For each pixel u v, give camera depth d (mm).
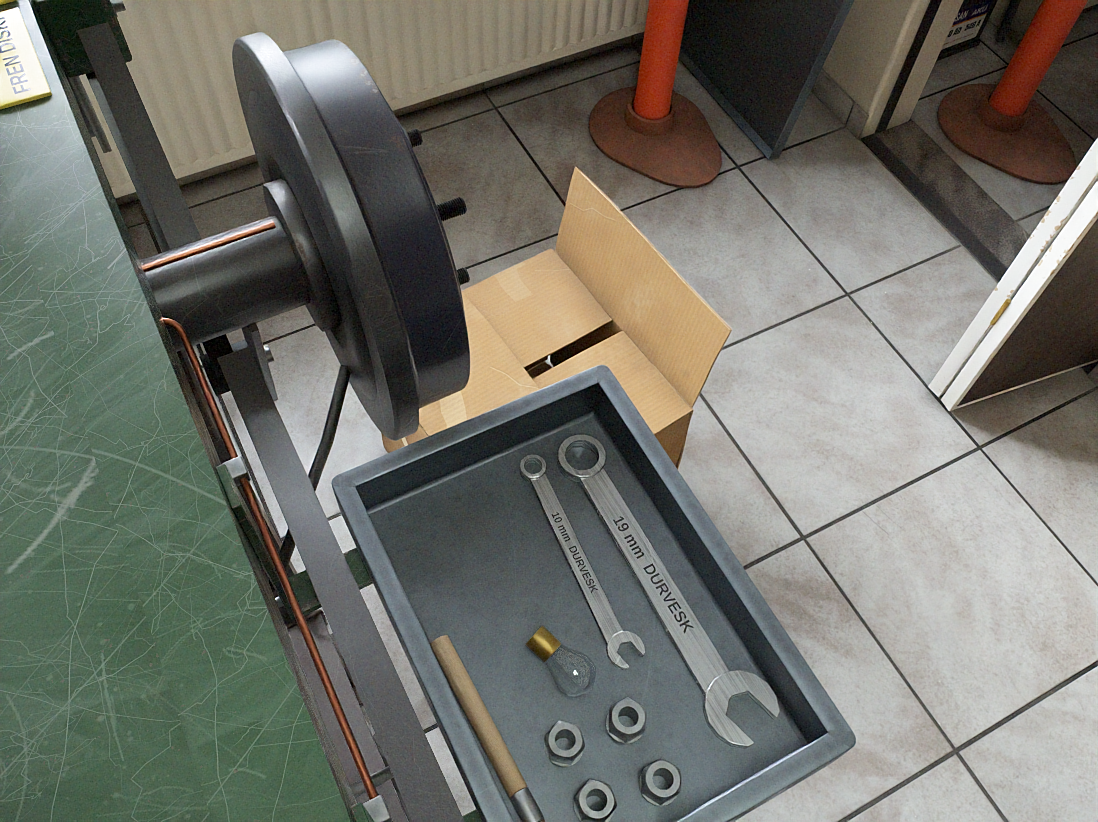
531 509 605
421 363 590
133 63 1631
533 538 594
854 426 1782
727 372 1835
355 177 536
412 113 2179
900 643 1565
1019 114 2158
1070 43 2406
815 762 495
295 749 369
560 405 615
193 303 599
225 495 444
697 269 1968
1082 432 1794
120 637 397
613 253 1421
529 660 554
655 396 1408
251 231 607
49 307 475
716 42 2219
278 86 530
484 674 549
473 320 1456
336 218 518
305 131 520
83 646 395
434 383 615
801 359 1858
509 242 1987
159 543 411
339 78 559
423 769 472
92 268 489
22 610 402
